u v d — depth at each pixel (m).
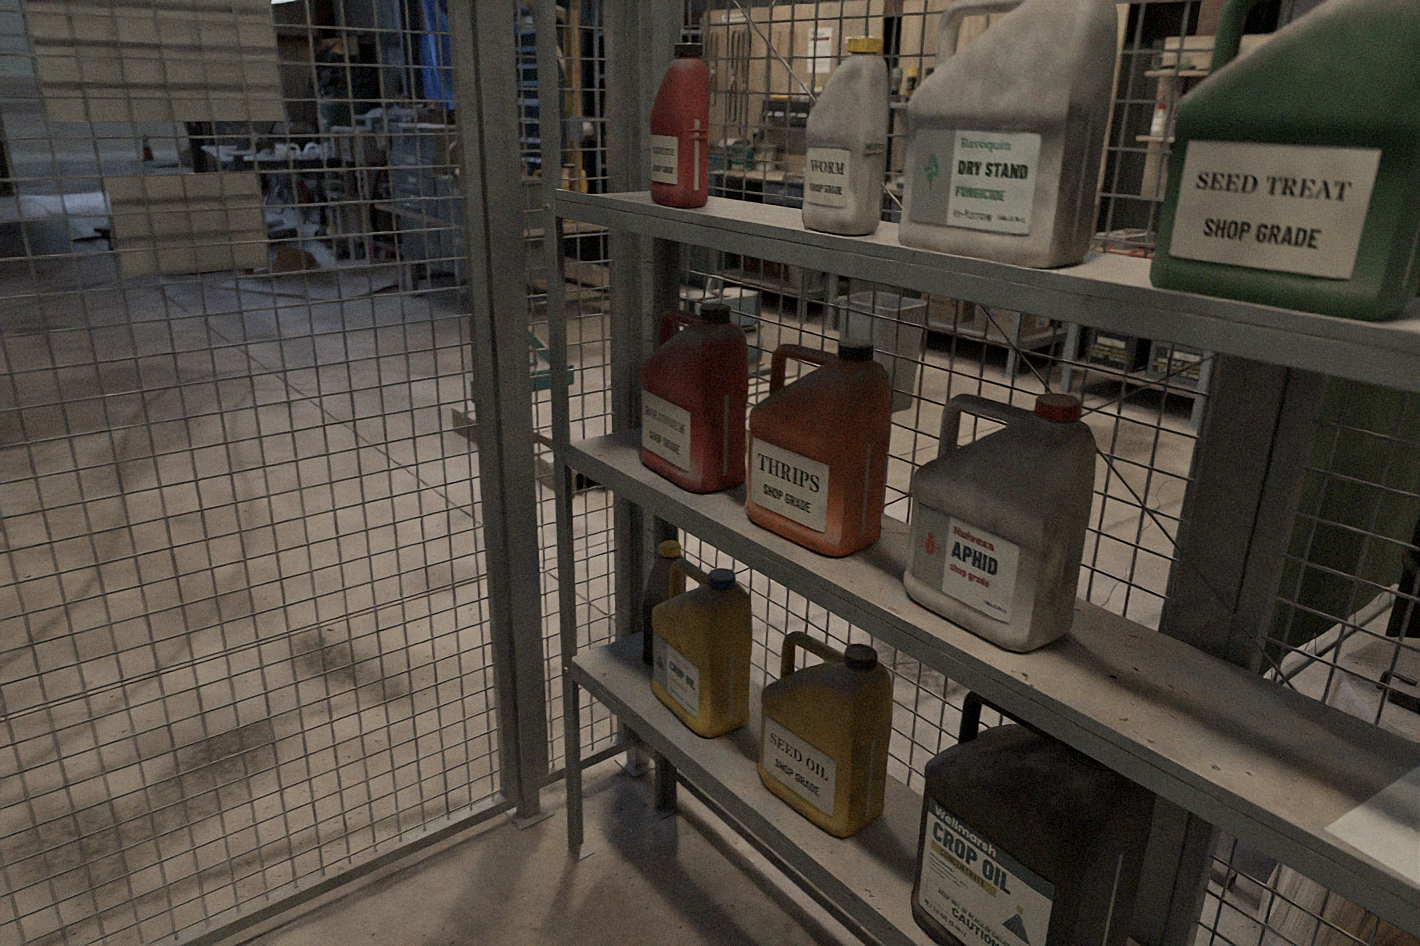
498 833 2.115
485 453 1.842
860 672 1.397
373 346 5.961
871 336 1.488
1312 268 0.810
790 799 1.518
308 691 2.595
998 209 1.030
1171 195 0.891
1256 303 0.848
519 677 2.028
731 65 7.460
